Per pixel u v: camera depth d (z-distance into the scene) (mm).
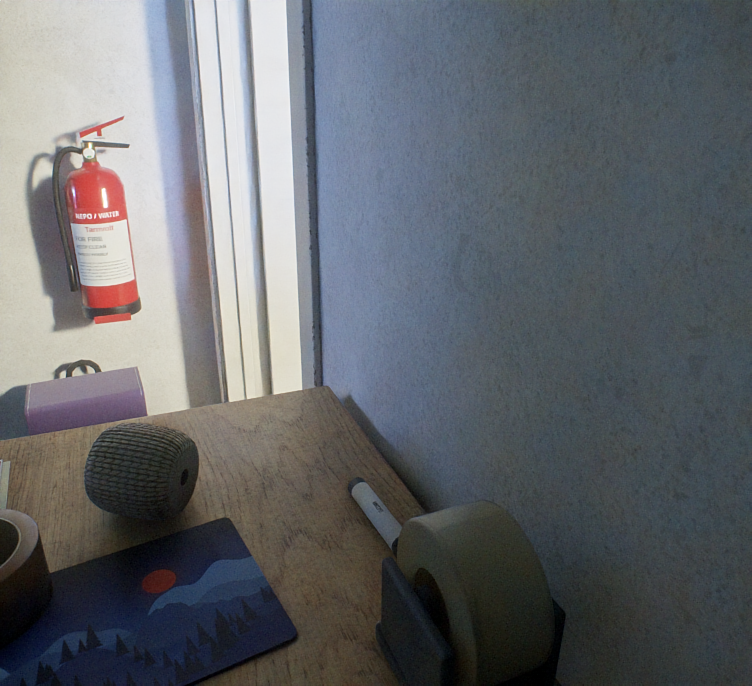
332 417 678
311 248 769
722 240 248
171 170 1719
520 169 368
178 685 362
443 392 504
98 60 1561
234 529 496
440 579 322
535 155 353
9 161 1557
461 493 498
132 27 1566
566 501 369
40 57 1509
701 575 280
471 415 465
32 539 409
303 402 710
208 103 1535
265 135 1569
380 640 387
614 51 287
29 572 394
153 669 372
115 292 1608
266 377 1848
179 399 1952
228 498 539
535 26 336
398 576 350
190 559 463
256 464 590
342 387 760
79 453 603
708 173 250
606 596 345
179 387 1939
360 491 525
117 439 487
